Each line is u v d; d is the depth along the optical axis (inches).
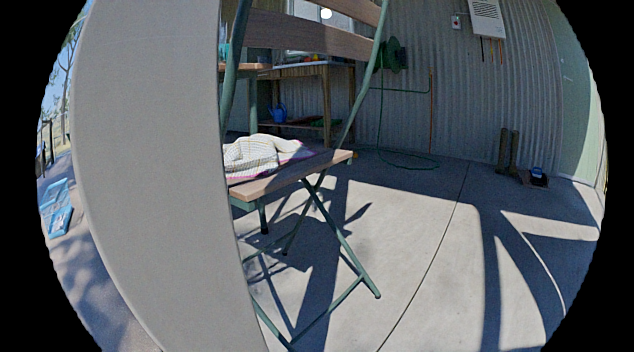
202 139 3.92
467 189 61.52
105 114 2.38
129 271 2.85
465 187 62.92
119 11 1.97
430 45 85.74
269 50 132.72
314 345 22.44
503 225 41.84
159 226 3.39
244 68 33.59
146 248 3.18
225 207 4.51
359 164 85.44
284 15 13.40
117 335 15.27
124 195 2.83
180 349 3.54
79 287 18.71
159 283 3.35
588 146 46.51
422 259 36.45
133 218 2.98
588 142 46.16
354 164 85.55
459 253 36.31
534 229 37.28
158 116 3.17
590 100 38.89
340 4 16.63
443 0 74.97
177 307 3.64
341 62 97.07
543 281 22.45
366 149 104.82
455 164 83.16
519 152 74.29
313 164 22.39
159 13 2.64
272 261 37.84
